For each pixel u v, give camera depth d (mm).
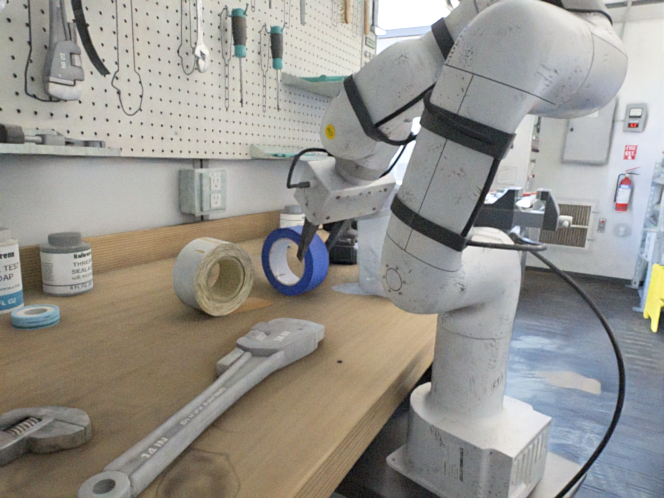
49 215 813
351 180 640
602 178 4665
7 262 662
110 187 910
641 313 3761
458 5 465
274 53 1201
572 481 476
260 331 561
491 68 333
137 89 904
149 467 336
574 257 4894
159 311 700
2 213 748
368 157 600
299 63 1380
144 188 980
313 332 568
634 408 2282
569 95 370
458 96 351
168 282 853
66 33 726
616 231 4637
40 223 802
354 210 686
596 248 4787
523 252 4153
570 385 2482
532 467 502
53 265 740
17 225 770
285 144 1371
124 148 896
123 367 519
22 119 731
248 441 395
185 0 983
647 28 4322
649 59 4349
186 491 336
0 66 696
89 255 777
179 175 1060
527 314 3609
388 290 437
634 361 2829
